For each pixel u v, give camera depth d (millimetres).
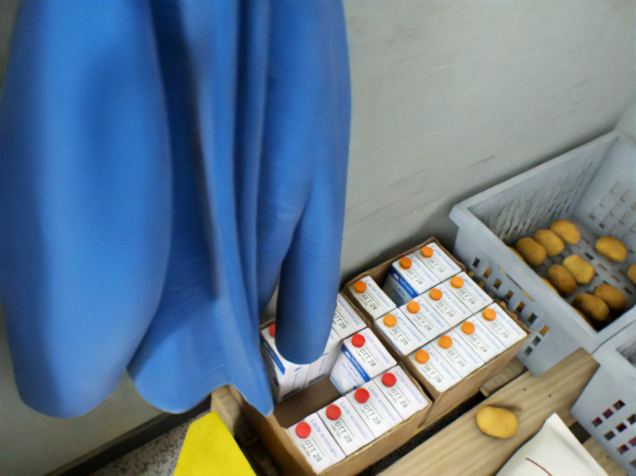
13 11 497
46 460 1092
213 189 524
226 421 1225
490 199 1323
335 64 615
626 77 1395
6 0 488
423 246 1319
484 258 1302
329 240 702
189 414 1294
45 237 554
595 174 1605
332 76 588
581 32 1105
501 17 919
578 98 1319
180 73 497
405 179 1118
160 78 453
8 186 543
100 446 1177
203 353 771
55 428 1028
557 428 1215
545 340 1261
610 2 1087
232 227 549
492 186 1398
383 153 1004
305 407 1214
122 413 1133
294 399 1221
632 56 1326
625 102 1512
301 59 516
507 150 1298
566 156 1442
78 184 472
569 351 1214
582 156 1475
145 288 540
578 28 1088
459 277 1266
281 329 896
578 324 1132
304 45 511
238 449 936
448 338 1166
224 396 1204
